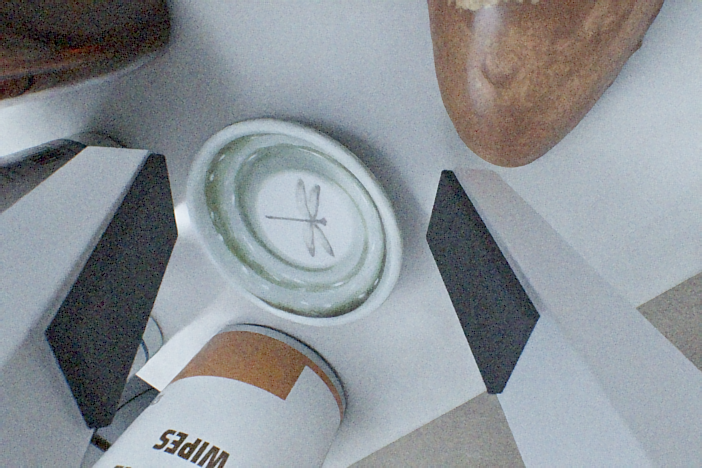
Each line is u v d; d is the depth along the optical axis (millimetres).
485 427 1475
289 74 166
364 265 191
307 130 151
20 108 213
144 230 51
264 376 219
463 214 60
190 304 257
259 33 161
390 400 252
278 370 225
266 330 243
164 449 182
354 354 240
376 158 174
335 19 151
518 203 62
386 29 148
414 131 164
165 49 175
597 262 171
